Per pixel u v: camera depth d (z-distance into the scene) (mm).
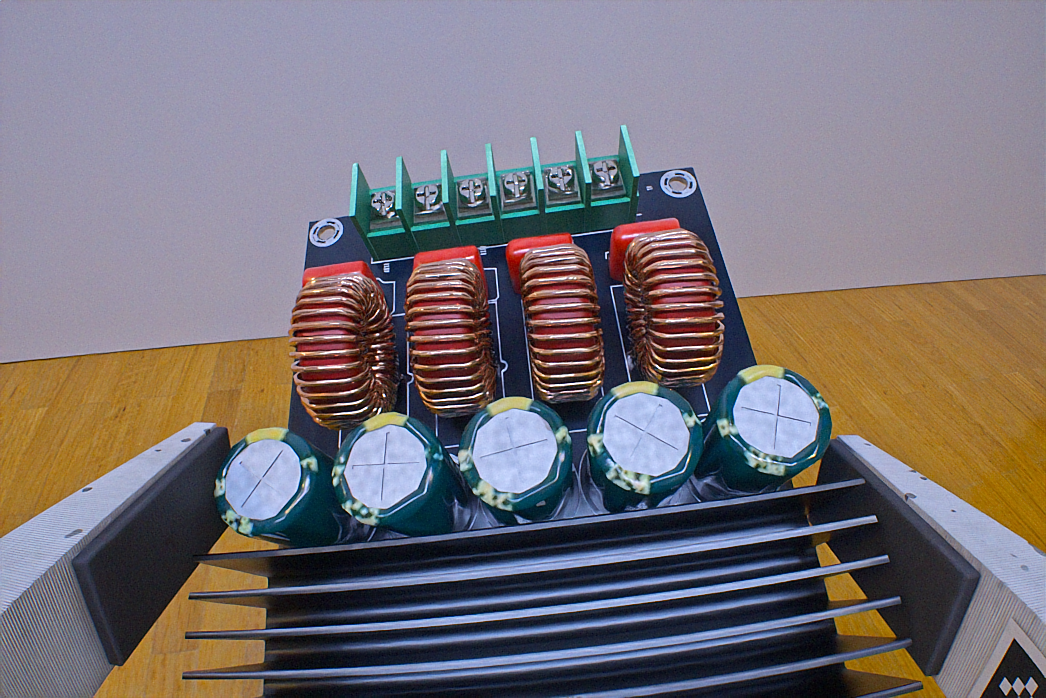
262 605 80
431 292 86
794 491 67
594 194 115
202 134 226
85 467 221
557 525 68
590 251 119
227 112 223
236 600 70
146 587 60
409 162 257
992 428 284
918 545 59
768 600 80
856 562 62
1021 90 313
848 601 69
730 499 67
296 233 265
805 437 72
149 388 261
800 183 320
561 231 120
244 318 286
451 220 113
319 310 85
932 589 56
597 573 76
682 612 80
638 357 97
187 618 178
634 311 101
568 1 229
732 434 73
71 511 56
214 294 273
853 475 74
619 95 261
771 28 256
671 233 90
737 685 75
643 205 123
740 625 61
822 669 75
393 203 115
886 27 268
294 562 75
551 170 115
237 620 180
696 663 72
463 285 85
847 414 286
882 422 283
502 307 114
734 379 76
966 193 359
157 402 254
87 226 235
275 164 242
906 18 267
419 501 73
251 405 259
